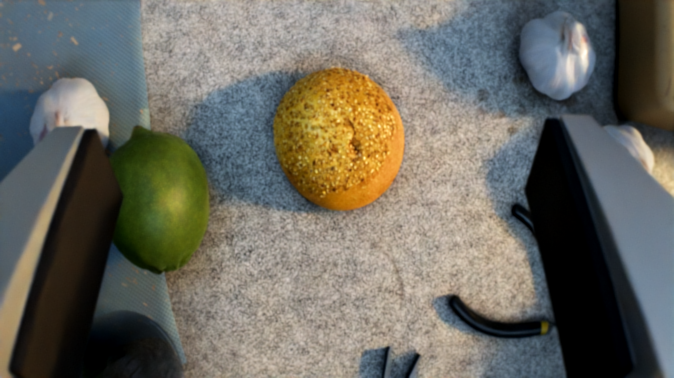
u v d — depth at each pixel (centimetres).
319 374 32.4
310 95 29.5
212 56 32.3
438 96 33.2
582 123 6.4
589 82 33.9
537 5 33.8
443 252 33.0
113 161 26.5
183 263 28.4
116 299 31.4
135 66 31.8
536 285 33.4
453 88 33.3
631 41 31.4
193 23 32.2
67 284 5.7
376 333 32.6
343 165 29.2
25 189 5.8
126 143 27.3
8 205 5.6
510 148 33.4
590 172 5.8
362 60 32.9
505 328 32.5
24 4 31.3
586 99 33.9
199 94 32.2
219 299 32.0
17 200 5.7
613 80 34.1
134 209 25.6
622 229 5.2
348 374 32.5
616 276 5.1
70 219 5.9
